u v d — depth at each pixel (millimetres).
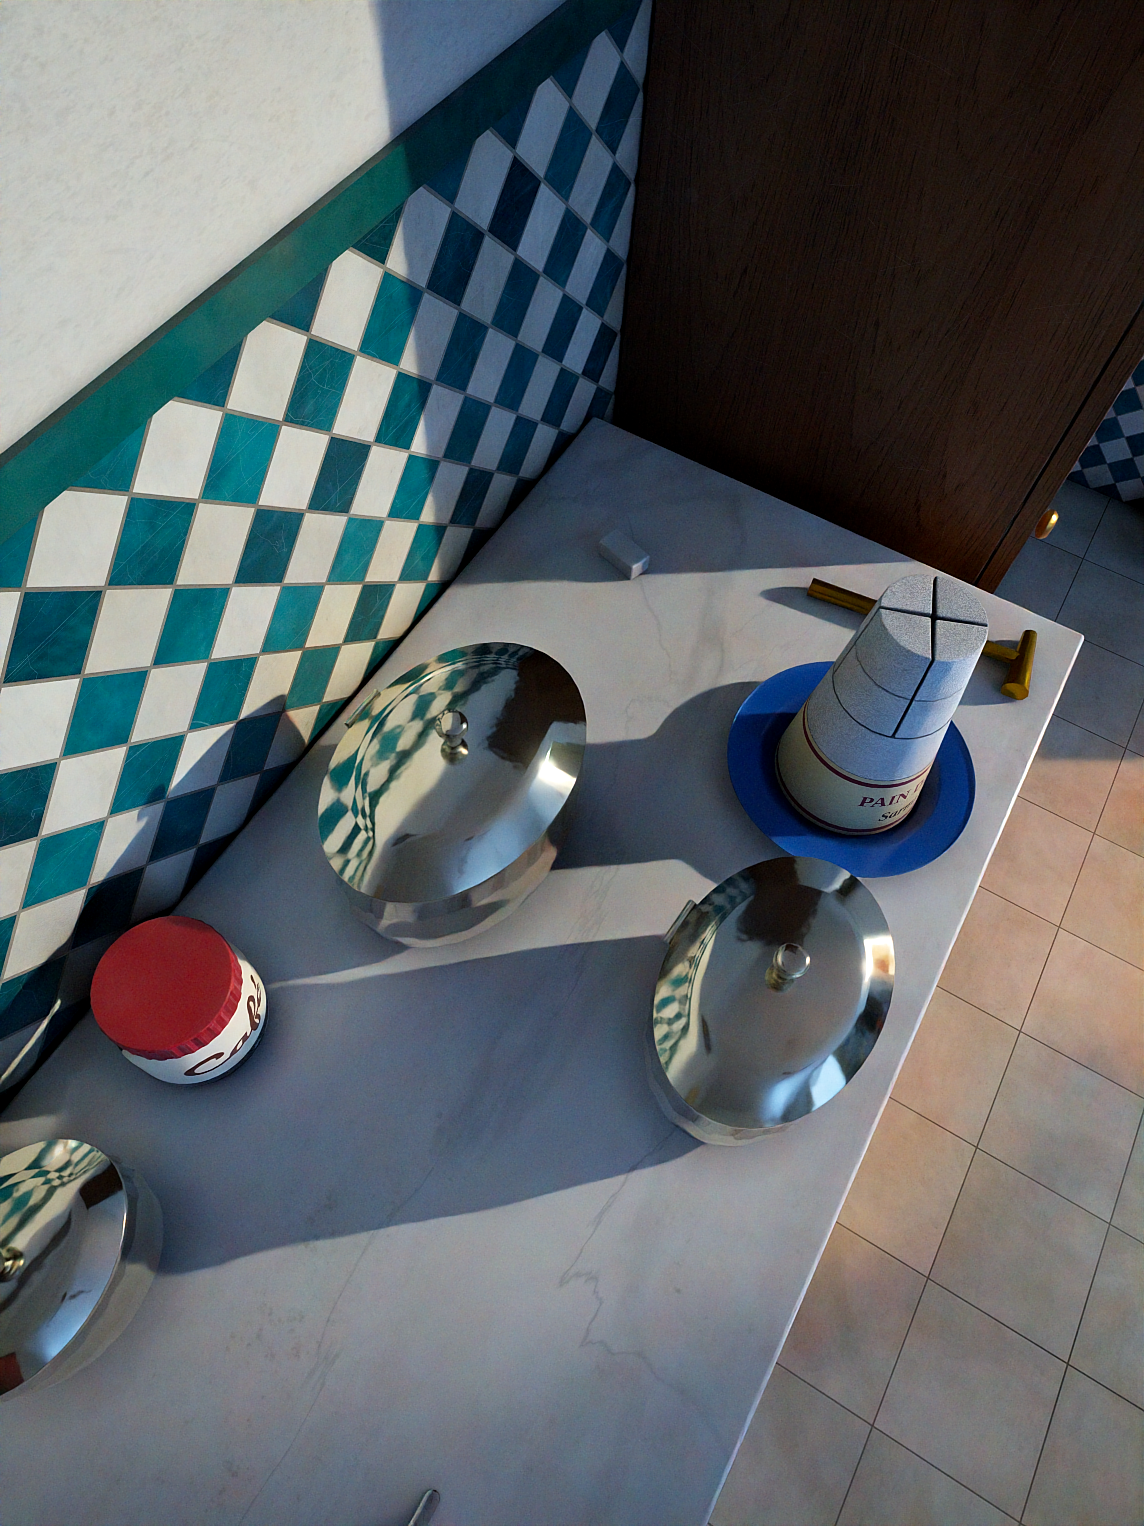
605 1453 570
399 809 608
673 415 990
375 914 639
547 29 609
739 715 790
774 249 804
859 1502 1271
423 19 521
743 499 928
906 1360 1348
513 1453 568
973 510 891
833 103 699
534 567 880
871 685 637
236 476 562
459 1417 576
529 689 655
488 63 585
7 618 468
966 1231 1428
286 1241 616
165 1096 655
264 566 626
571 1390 584
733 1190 639
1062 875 1703
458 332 696
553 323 817
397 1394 580
